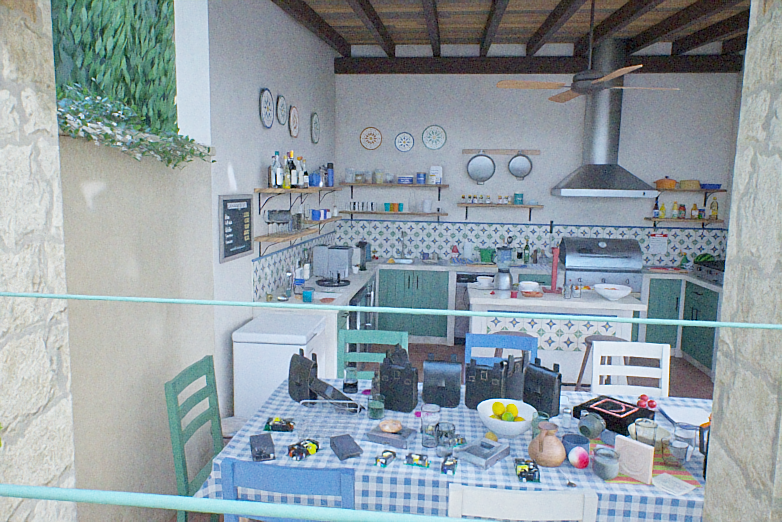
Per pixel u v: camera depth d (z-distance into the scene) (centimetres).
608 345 309.1
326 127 633.0
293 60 494.8
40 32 152.3
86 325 221.9
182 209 297.9
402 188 680.1
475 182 670.1
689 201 647.3
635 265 602.1
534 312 460.2
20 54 145.6
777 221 123.0
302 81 526.3
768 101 128.2
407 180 657.8
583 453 205.2
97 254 227.3
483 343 320.3
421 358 584.9
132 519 260.2
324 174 566.3
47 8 154.7
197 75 326.2
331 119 657.9
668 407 262.2
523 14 494.7
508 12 487.4
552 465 205.4
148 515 274.3
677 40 613.4
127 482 254.9
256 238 407.7
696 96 633.2
